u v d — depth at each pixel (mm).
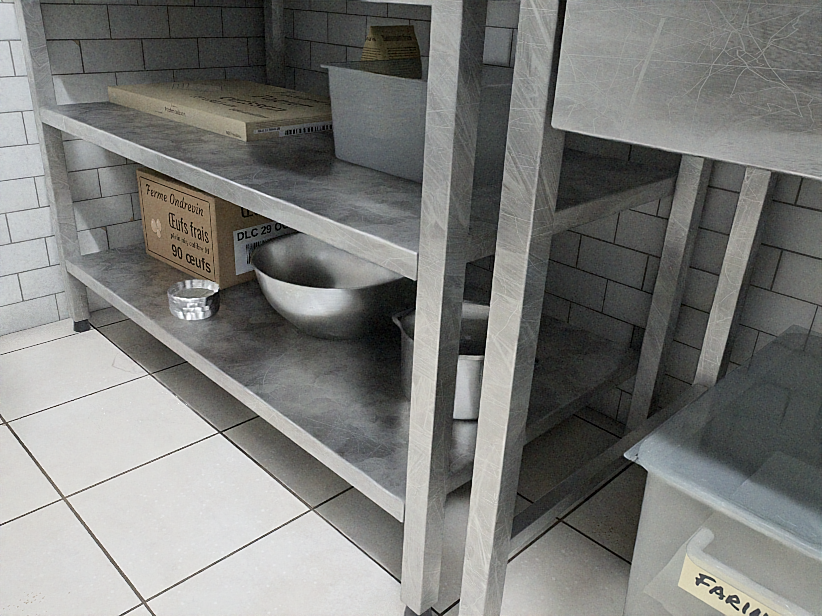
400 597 1033
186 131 1332
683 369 1345
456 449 1035
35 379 1541
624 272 1381
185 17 1776
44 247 1720
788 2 440
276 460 1316
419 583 942
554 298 1521
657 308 1256
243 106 1410
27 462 1280
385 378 1214
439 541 936
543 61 596
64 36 1598
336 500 1222
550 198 660
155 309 1427
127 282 1546
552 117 588
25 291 1723
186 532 1136
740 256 1126
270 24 1847
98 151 1735
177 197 1533
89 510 1173
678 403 1171
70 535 1119
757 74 464
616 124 545
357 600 1025
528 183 641
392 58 1293
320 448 1036
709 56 483
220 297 1426
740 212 1108
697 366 1231
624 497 1262
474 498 813
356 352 1296
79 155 1706
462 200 735
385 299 1258
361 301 1231
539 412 1137
